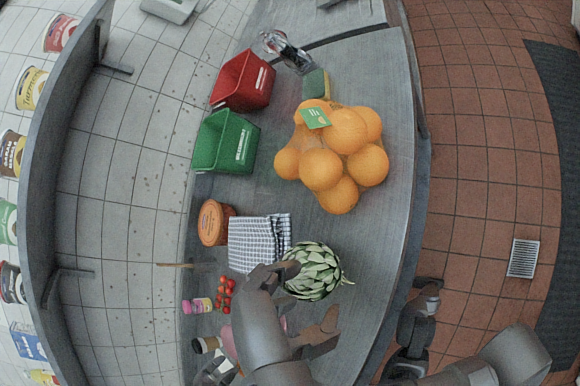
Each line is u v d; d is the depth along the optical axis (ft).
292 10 2.243
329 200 1.167
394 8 1.811
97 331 1.425
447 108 3.108
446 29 2.922
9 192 0.726
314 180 1.020
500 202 2.233
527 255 1.628
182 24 1.912
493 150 2.393
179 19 1.781
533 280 1.397
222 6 2.279
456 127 2.972
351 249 1.262
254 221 1.545
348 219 1.315
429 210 3.244
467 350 1.941
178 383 2.157
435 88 3.290
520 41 1.443
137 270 1.947
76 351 1.101
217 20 2.291
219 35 2.378
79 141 1.378
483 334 1.839
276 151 1.880
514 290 1.665
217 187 2.489
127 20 1.400
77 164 1.393
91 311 1.426
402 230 1.062
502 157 2.247
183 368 2.217
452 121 3.034
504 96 2.122
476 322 2.043
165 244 2.223
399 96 1.164
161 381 1.946
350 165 1.120
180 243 2.369
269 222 1.470
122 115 1.708
